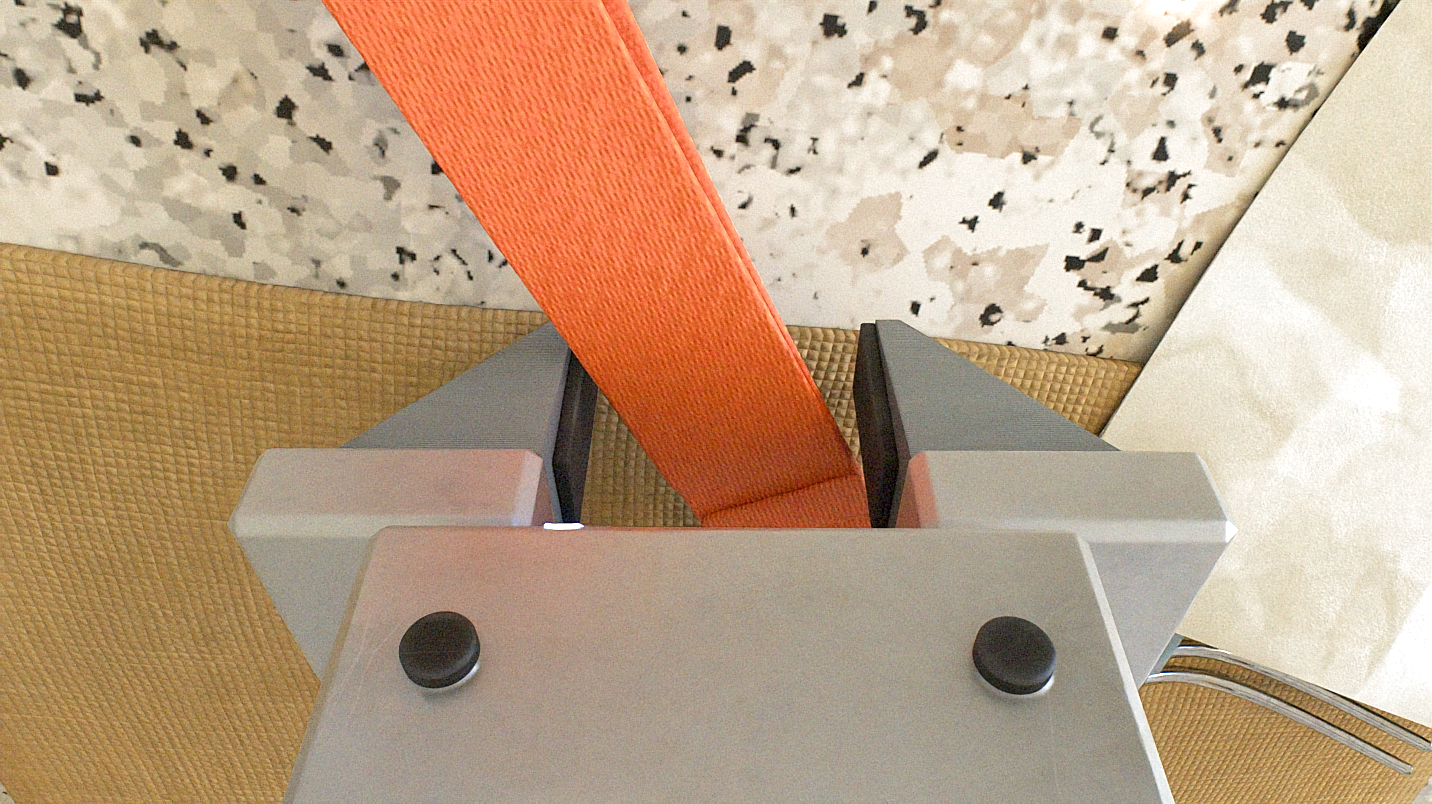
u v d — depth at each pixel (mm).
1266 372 154
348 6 95
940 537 83
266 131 124
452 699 73
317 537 97
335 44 119
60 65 117
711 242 110
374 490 99
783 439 129
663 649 76
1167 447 158
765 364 121
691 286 114
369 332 137
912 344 126
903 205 137
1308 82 133
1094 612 77
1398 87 134
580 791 68
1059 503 96
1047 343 152
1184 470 99
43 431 140
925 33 125
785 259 140
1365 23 130
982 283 145
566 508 121
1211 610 169
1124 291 148
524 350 126
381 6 95
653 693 73
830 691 73
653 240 111
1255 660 172
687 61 124
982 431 110
